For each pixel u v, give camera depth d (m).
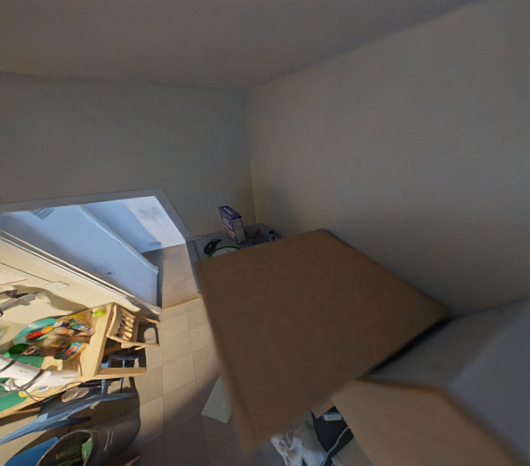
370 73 0.356
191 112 0.818
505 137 0.247
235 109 0.881
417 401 0.207
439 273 0.398
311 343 0.332
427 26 0.267
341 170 0.520
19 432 0.862
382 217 0.466
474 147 0.276
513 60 0.219
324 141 0.531
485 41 0.230
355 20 0.266
